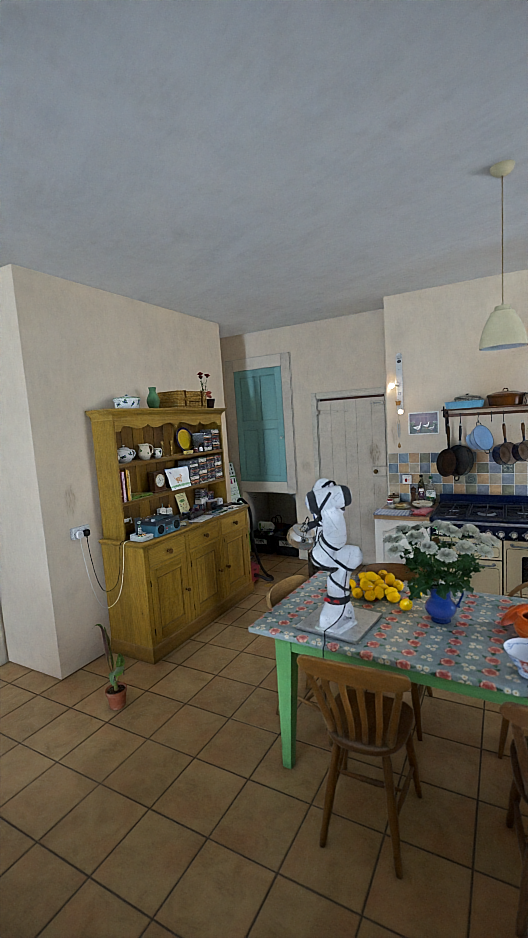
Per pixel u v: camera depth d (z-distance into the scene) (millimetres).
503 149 1944
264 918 1579
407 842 1827
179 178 2011
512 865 1708
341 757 2060
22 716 2807
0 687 3149
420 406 4225
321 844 1827
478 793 2039
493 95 1603
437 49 1383
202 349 4690
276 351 5422
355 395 5014
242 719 2647
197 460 4191
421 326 4129
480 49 1394
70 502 3262
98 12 1191
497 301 3807
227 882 1711
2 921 1624
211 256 2966
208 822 1975
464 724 2488
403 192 2267
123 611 3431
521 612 1960
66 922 1607
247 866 1768
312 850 1817
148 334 3980
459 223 2689
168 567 3483
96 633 3467
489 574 3547
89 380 3414
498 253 3258
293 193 2208
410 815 1947
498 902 1583
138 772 2289
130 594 3367
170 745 2468
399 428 4304
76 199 2135
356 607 2368
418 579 2055
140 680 3126
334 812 1986
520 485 3895
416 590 2123
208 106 1568
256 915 1592
